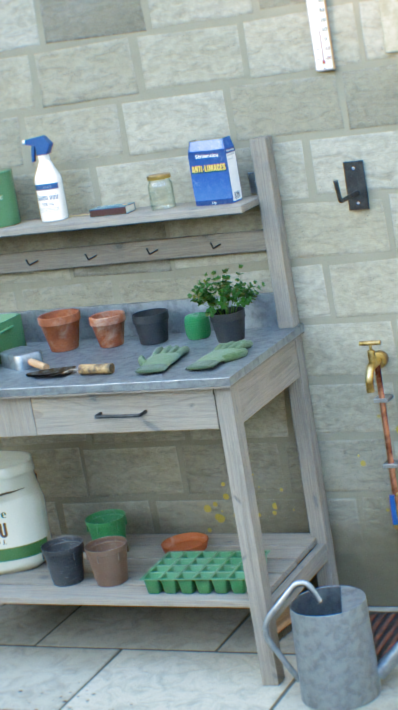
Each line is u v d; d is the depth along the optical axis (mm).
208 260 4741
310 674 4187
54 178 4743
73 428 4432
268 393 4441
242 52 4520
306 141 4516
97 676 4653
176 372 4316
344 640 4139
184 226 4743
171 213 4540
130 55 4661
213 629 4858
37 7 4741
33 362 4631
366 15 4344
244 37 4505
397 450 4663
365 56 4379
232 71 4546
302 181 4552
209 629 4863
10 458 5018
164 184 4729
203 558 4622
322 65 4416
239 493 4273
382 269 4528
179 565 4597
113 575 4644
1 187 4804
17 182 4932
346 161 4483
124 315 4763
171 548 4875
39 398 4450
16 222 4848
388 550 4758
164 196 4740
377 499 4733
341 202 4356
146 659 4717
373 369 4501
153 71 4645
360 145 4453
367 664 4185
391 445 4619
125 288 4881
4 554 4870
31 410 4475
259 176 4541
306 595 4310
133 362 4521
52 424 4456
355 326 4610
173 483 5003
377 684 4224
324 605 4333
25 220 4911
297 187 4563
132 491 5071
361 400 4666
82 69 4733
